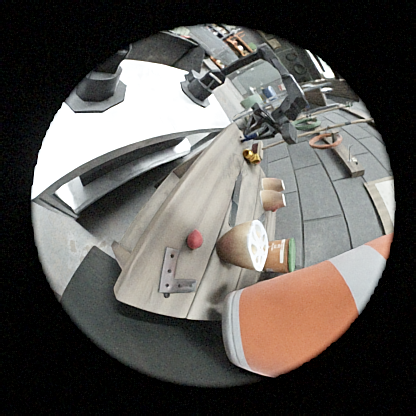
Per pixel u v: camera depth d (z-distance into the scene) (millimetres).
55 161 105
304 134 726
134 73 238
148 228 153
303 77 2088
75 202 341
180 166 603
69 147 130
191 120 442
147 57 541
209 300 182
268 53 191
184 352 85
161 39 371
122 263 227
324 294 63
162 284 129
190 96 452
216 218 234
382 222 168
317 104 1088
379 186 217
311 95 1089
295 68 1963
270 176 807
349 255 74
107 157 229
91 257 255
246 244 156
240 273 269
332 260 91
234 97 2883
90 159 175
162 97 340
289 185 645
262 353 59
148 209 521
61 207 194
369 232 211
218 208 244
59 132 99
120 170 537
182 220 178
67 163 131
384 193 186
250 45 1735
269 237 450
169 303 131
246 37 1565
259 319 91
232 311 118
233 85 3430
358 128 422
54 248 267
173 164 992
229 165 307
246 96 3751
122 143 236
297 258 384
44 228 233
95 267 212
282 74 203
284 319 74
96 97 145
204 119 513
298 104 219
